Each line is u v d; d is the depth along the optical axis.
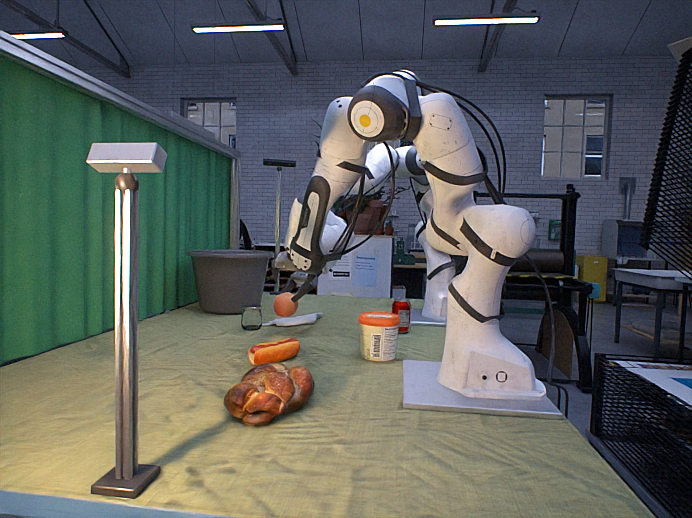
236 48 9.186
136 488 0.541
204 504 0.532
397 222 9.265
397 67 9.110
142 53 9.510
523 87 8.813
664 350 4.924
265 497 0.550
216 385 0.941
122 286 0.551
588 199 8.759
